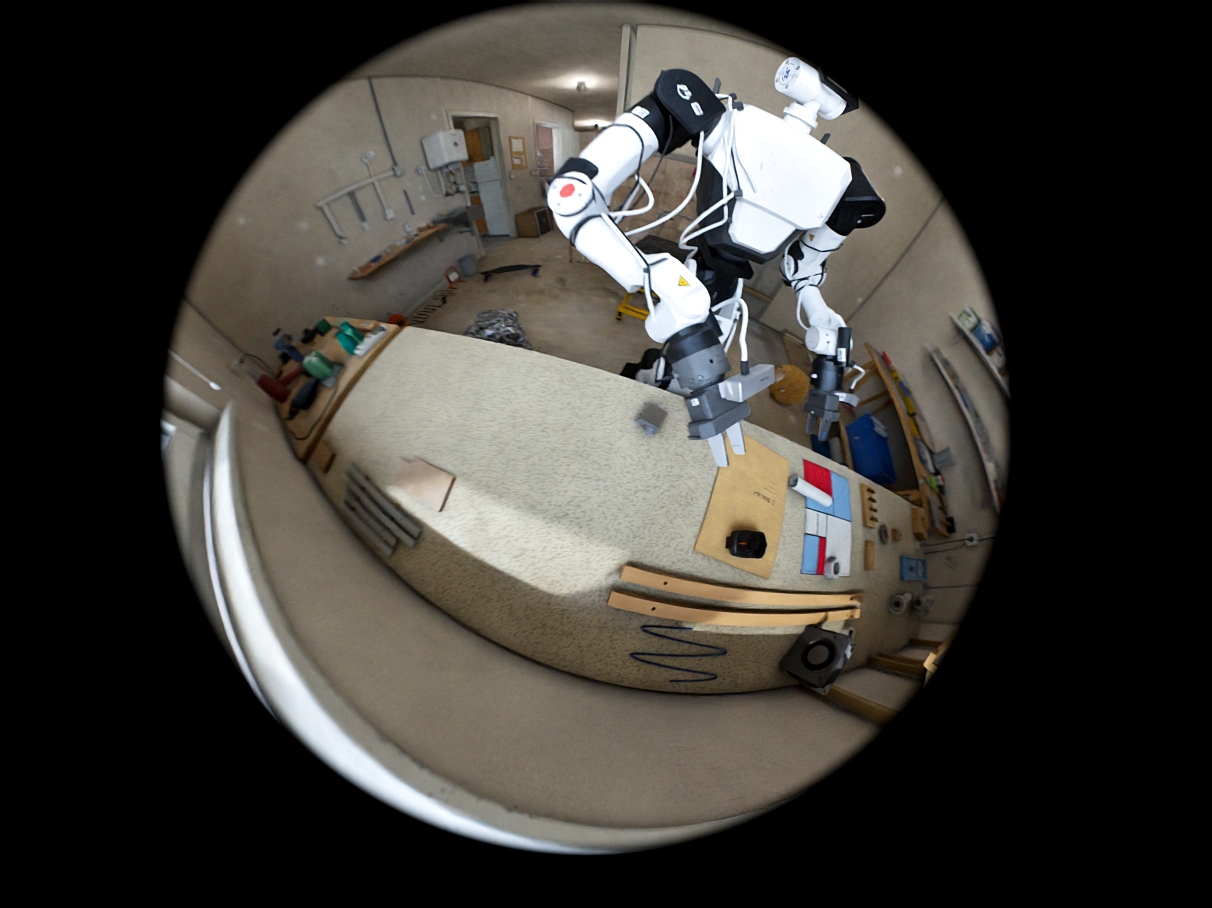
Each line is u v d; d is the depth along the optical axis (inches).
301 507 8.70
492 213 105.01
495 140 56.46
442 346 21.80
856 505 13.49
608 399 18.67
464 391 18.83
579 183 8.27
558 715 5.51
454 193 59.65
